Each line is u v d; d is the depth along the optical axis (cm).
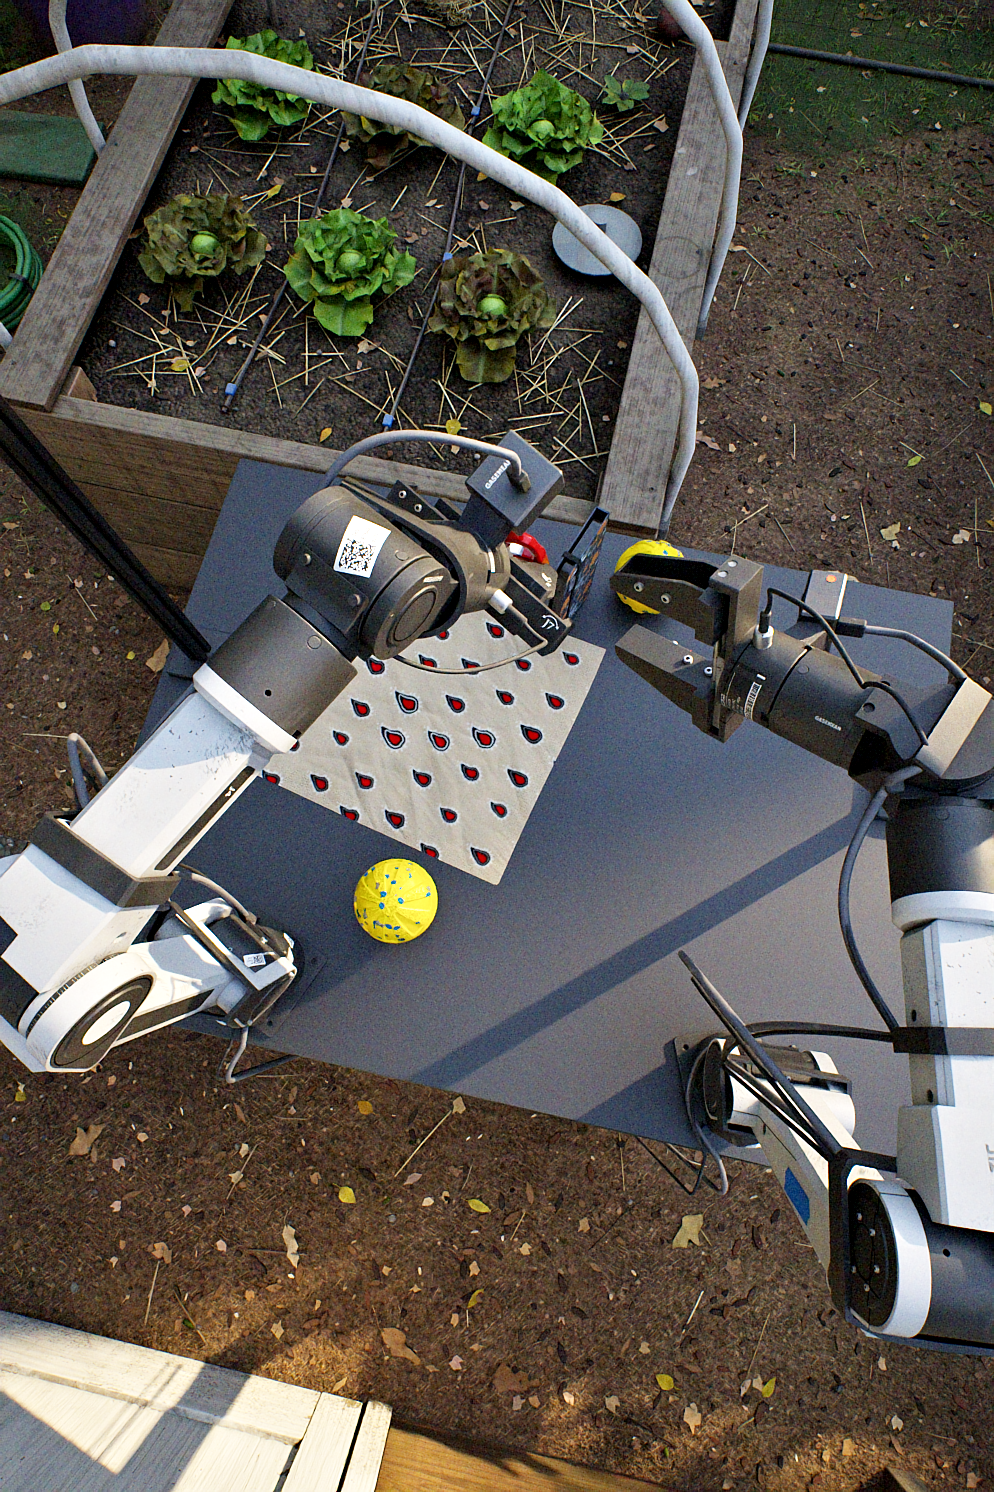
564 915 81.5
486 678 88.4
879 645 90.2
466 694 87.8
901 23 222.5
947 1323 34.9
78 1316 135.8
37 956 36.6
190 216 129.0
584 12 151.9
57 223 199.7
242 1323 135.8
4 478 179.7
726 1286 138.3
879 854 83.7
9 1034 43.4
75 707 165.3
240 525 93.2
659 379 119.8
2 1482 98.3
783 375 189.8
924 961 40.2
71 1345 128.9
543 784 85.2
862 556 177.3
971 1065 37.7
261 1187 141.5
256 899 81.6
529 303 123.9
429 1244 139.4
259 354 129.1
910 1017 40.9
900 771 41.7
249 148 141.7
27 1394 116.0
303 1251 138.9
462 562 43.7
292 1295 137.0
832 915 81.9
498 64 148.1
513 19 151.3
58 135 203.9
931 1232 35.8
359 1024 78.4
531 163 137.5
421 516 52.8
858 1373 135.1
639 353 121.0
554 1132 144.6
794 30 221.3
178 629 79.4
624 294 134.2
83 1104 144.8
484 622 90.2
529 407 127.8
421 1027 78.4
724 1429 132.6
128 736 163.7
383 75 136.2
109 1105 144.8
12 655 168.2
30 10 201.4
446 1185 142.0
